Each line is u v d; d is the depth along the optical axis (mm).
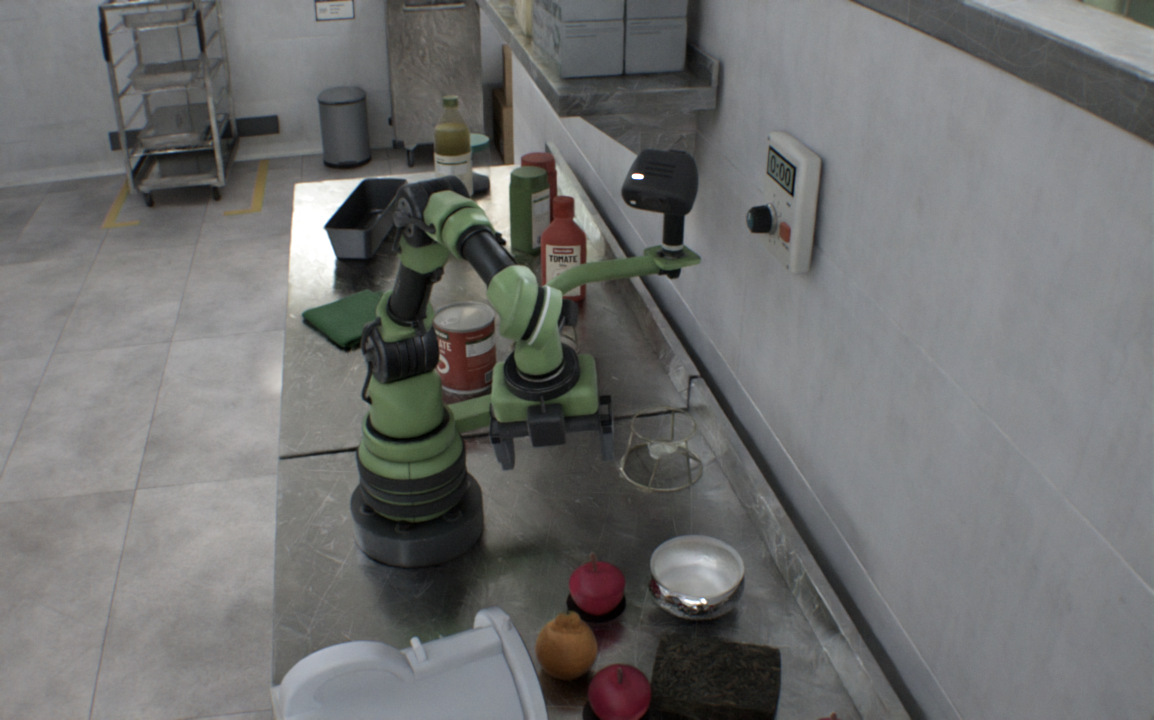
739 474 1420
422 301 1147
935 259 971
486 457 1520
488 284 912
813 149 1214
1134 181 683
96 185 5035
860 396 1166
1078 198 748
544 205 2122
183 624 2385
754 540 1357
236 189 4934
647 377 1719
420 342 1215
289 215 4629
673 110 1486
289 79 5173
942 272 961
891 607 1134
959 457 965
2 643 2292
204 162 4885
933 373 999
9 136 4955
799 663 1163
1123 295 710
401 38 4753
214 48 5002
